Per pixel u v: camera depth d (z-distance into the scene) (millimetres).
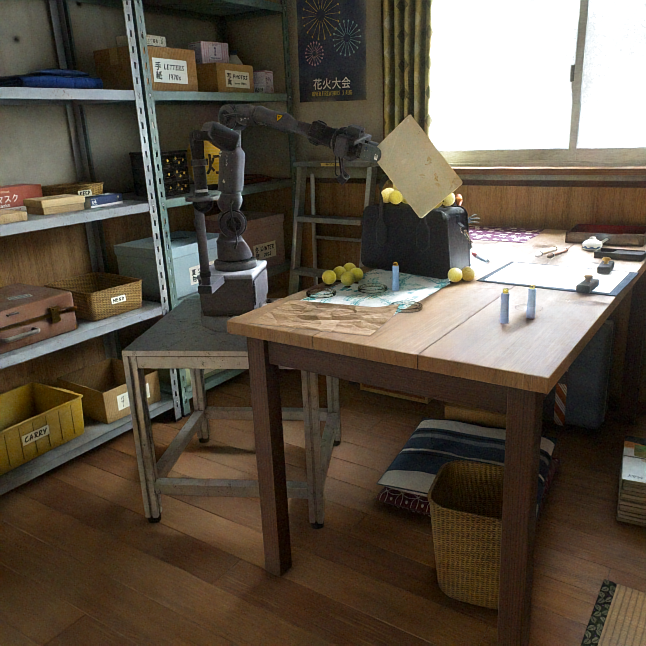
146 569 1769
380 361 1296
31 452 2172
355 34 2756
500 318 1406
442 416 2587
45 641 1540
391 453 2318
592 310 1467
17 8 2291
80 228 2611
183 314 2125
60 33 2420
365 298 1643
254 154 3237
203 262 1746
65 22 2397
